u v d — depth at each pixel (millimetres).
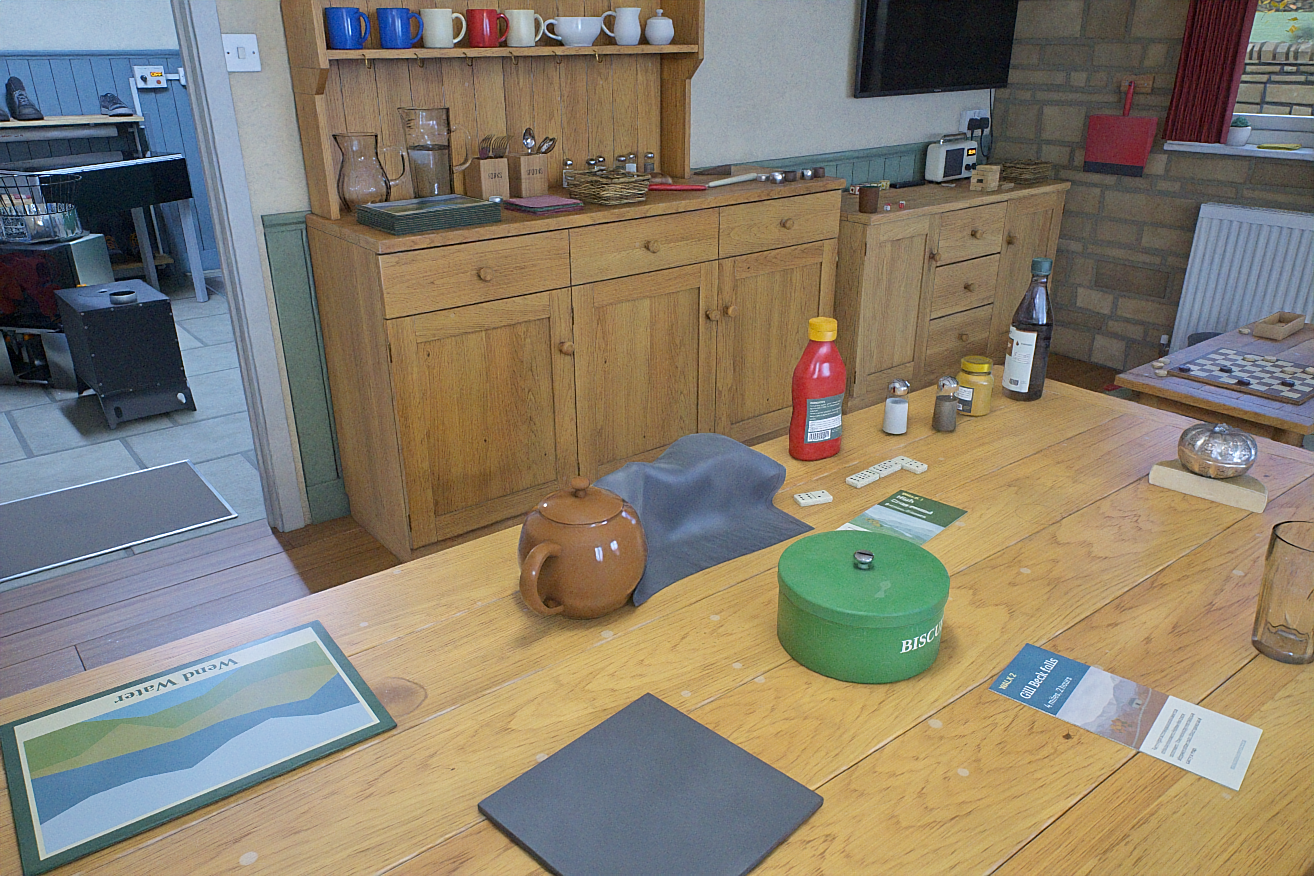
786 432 3425
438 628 1039
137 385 3661
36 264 3883
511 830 765
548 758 840
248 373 2698
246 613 2464
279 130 2519
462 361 2513
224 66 2385
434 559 1175
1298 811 794
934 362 3892
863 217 3391
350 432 2748
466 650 1002
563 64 2912
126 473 3257
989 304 4012
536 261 2548
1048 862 745
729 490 1233
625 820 773
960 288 3844
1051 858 749
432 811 796
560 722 897
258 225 2559
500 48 2583
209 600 2523
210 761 846
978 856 751
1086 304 4195
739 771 823
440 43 2535
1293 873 737
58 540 2815
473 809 798
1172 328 3941
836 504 1305
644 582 1121
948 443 1495
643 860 736
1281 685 944
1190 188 3757
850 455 1455
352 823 785
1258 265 3550
